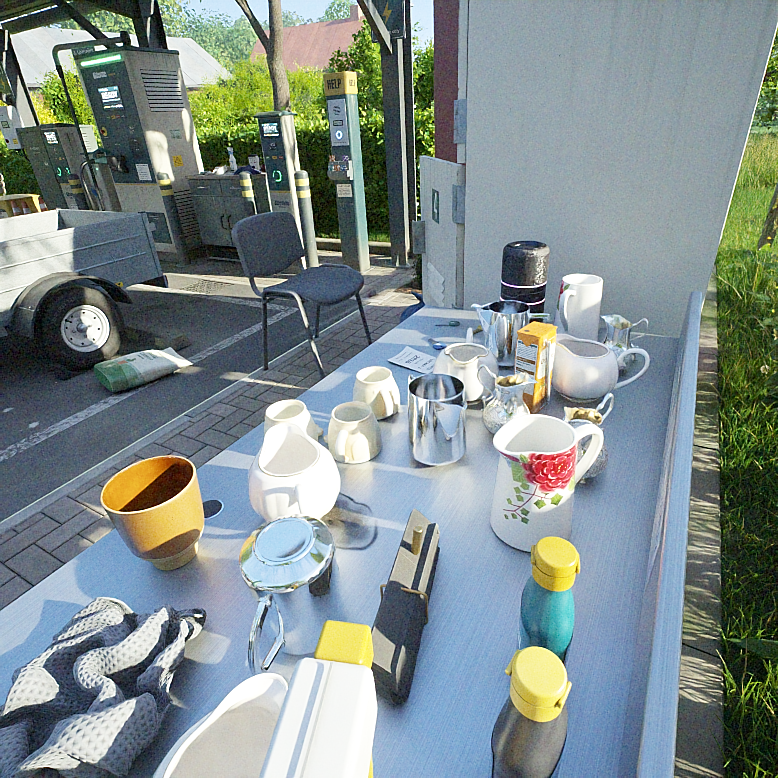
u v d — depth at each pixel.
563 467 0.416
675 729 0.247
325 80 3.852
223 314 3.705
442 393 0.593
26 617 0.426
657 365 0.767
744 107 0.732
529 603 0.302
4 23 6.322
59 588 0.452
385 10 3.691
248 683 0.284
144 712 0.310
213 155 6.103
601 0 0.760
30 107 6.693
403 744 0.323
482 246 1.031
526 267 0.826
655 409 0.658
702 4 0.706
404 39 3.934
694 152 0.785
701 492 1.593
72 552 1.654
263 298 2.556
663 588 0.318
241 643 0.393
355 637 0.152
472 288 1.085
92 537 1.712
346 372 0.809
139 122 4.623
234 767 0.306
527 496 0.430
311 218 4.152
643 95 0.786
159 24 5.044
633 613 0.396
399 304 3.675
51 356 2.759
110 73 4.531
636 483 0.532
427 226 1.326
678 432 0.467
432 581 0.428
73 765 0.285
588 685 0.349
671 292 0.891
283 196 4.242
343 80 3.780
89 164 5.035
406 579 0.392
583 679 0.353
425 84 15.948
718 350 2.508
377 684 0.344
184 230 5.192
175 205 4.862
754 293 2.670
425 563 0.405
